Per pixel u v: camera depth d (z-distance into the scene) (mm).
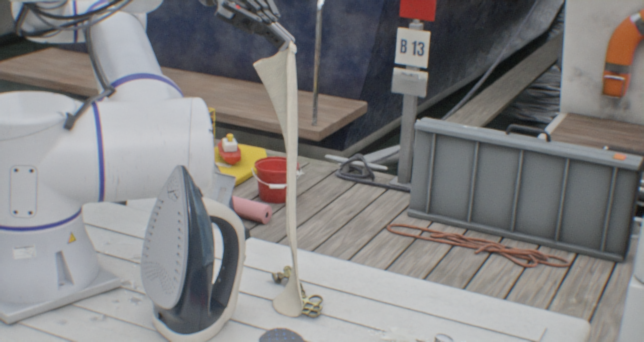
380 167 3529
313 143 4873
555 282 2836
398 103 5289
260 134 4997
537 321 1464
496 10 6299
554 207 3050
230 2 1257
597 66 4479
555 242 3066
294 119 1301
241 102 4549
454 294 1538
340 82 4698
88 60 5186
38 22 1725
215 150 3727
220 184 1797
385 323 1431
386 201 3389
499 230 3138
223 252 1398
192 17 4960
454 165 3159
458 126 3147
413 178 3240
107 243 1649
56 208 1394
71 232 1431
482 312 1478
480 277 2846
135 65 1617
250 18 1263
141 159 1402
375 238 3081
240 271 1398
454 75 6088
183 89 4719
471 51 6190
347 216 3243
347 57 4640
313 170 3653
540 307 2681
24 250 1390
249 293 1503
